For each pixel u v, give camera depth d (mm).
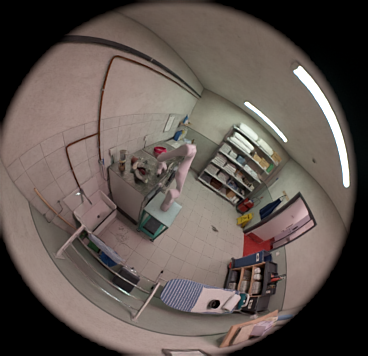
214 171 2941
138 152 1451
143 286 983
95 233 868
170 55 599
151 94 967
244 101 1316
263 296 421
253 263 1101
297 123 471
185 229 2029
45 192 388
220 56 413
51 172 415
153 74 724
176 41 353
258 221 2172
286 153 1835
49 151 338
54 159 409
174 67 822
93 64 224
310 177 922
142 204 1140
